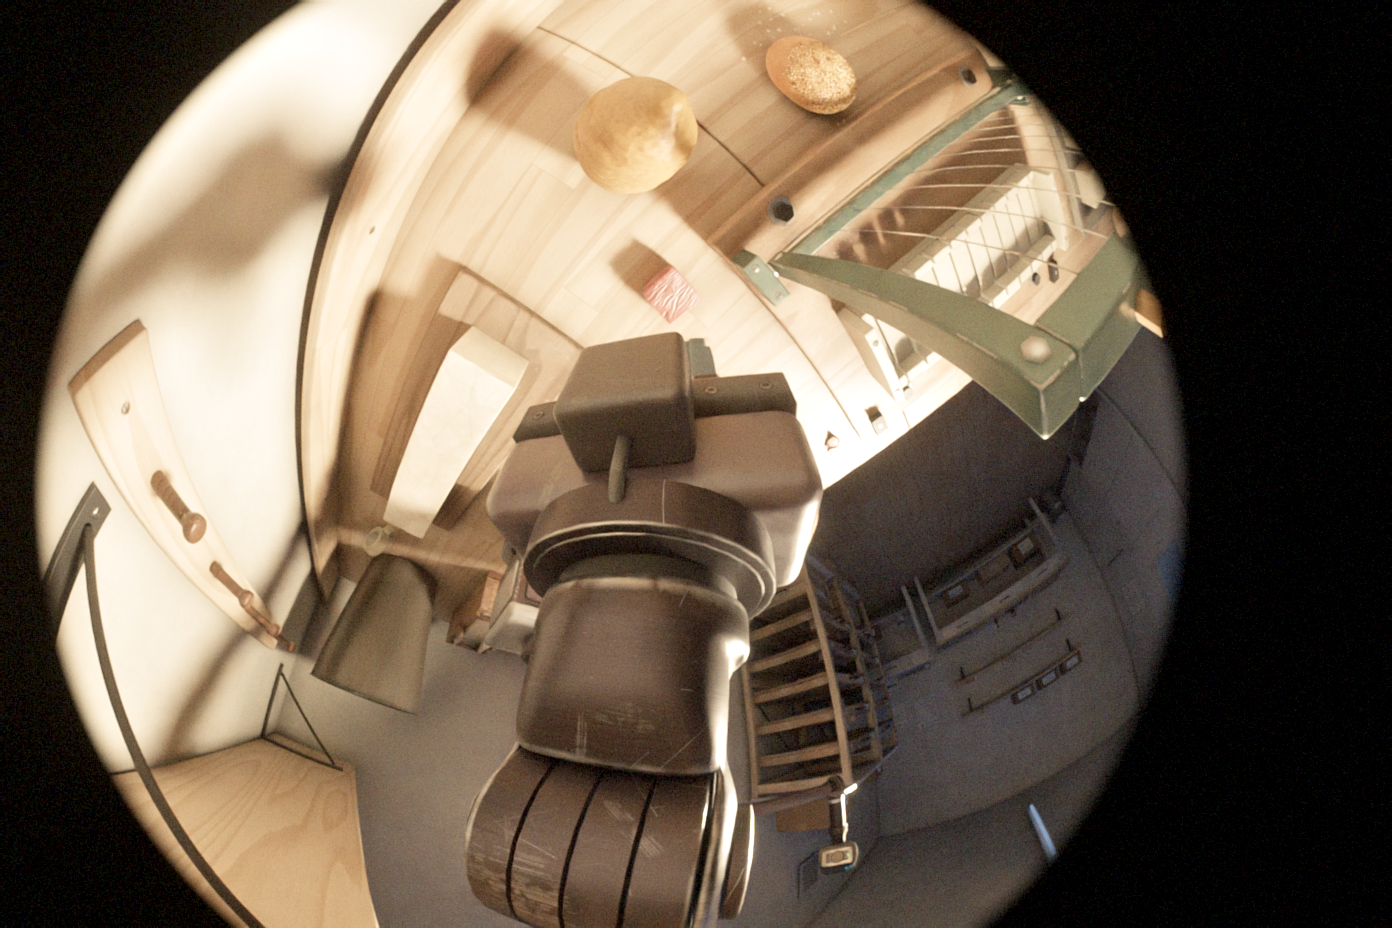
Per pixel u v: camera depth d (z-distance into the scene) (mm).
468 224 221
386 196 158
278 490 289
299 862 73
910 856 934
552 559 81
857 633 1836
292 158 69
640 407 73
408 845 447
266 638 314
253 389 169
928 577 2591
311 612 632
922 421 1277
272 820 103
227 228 62
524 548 105
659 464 86
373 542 523
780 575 96
